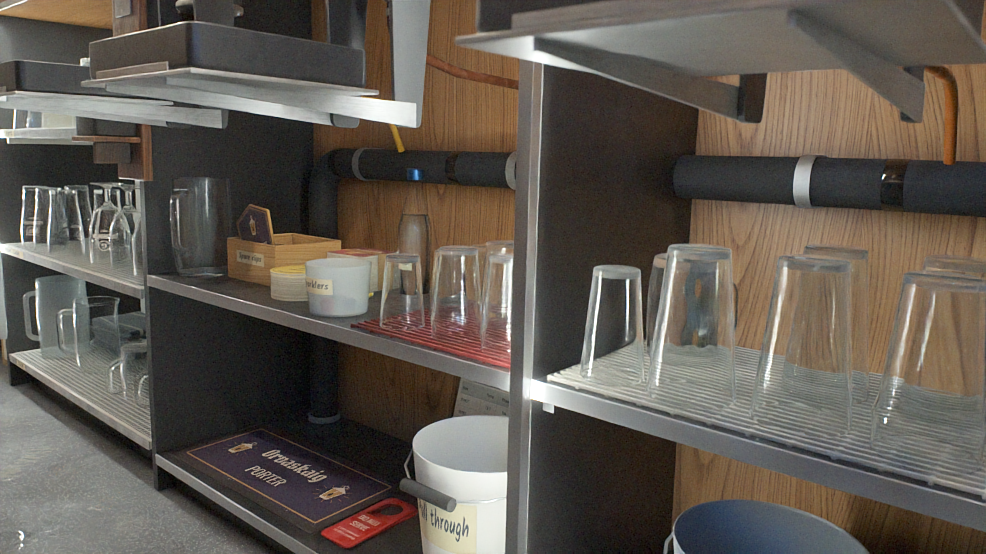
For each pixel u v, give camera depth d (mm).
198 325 1446
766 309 984
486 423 1131
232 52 568
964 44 319
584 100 792
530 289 755
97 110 910
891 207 826
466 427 1127
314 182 1512
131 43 606
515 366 768
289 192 1574
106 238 1641
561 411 829
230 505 1228
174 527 1286
